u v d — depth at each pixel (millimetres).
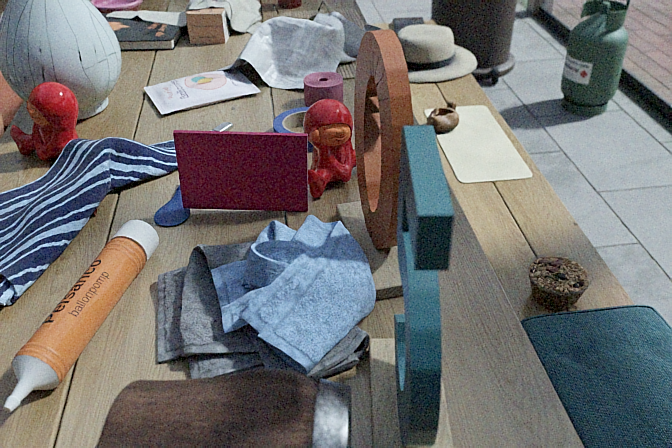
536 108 2879
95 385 659
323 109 902
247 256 765
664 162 2482
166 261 819
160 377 666
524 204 1437
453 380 654
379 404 610
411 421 484
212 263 743
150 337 712
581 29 2661
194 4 1440
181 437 464
